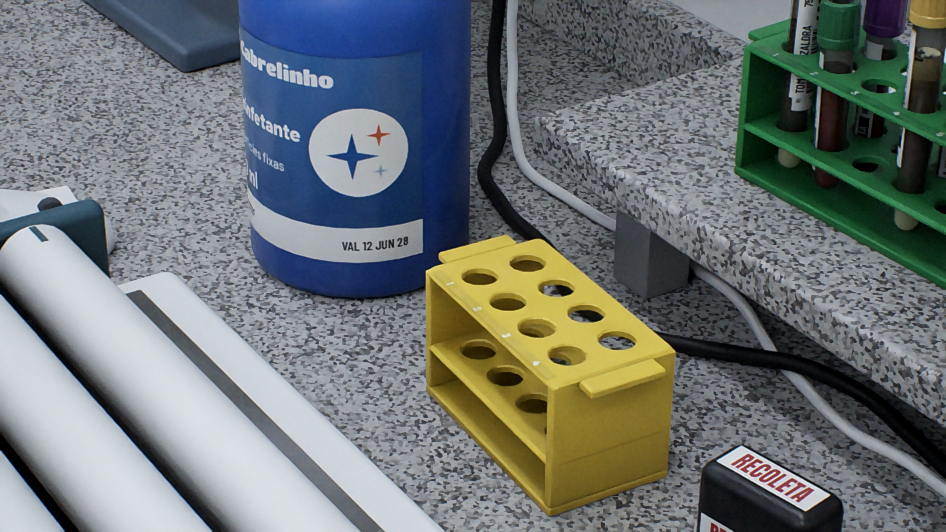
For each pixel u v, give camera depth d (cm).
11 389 66.3
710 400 82.6
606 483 76.4
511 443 79.1
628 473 76.8
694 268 90.9
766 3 100.2
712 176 84.2
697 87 91.6
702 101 90.4
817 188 82.6
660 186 83.4
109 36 113.1
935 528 75.4
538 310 77.3
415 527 66.7
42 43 112.2
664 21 104.7
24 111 104.9
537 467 77.8
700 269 90.7
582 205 95.7
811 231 80.3
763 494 67.5
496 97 102.6
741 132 83.3
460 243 90.7
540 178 98.0
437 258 89.4
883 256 78.7
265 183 87.8
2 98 106.2
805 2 79.6
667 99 90.5
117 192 97.4
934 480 77.2
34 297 72.4
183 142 102.0
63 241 74.3
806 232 80.2
